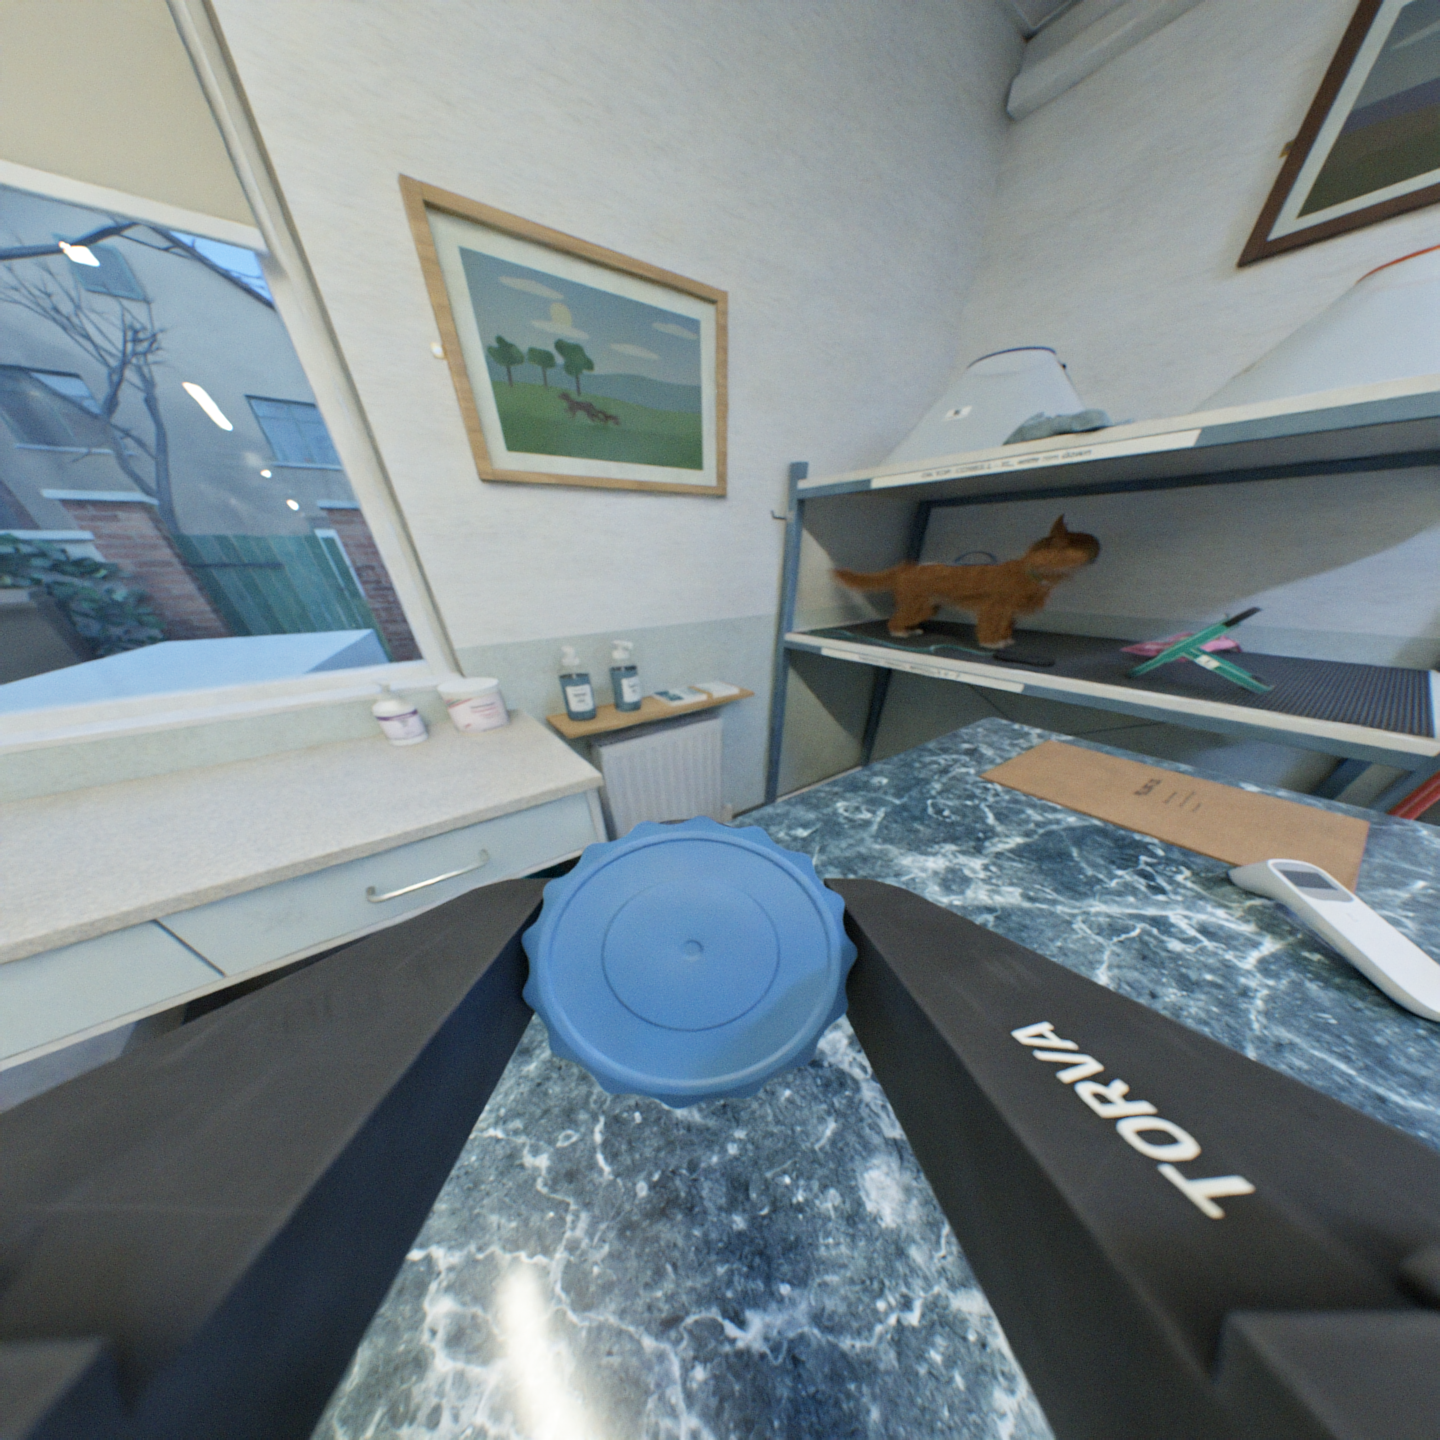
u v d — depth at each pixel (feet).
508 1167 0.713
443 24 1.790
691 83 2.267
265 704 2.556
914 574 3.655
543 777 2.281
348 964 0.203
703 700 3.796
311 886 1.810
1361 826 1.518
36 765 2.124
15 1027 1.488
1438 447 2.400
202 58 1.680
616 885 0.241
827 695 5.489
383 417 2.219
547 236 2.195
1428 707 2.113
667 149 2.334
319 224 1.850
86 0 1.489
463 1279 0.603
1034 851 1.436
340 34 1.678
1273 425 1.772
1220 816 1.586
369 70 1.747
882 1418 0.502
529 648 3.169
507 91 1.957
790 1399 0.514
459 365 2.238
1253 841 1.450
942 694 5.378
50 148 1.568
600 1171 0.707
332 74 1.707
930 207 3.276
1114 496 3.598
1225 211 2.754
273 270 1.986
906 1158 0.716
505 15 1.861
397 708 2.565
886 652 3.528
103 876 1.611
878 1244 0.628
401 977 0.193
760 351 3.086
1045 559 2.983
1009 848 1.452
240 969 1.809
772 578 4.113
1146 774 1.887
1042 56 3.072
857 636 3.930
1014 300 3.628
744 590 3.998
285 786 2.231
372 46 1.726
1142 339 3.191
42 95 1.520
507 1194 0.683
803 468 3.542
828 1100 0.793
